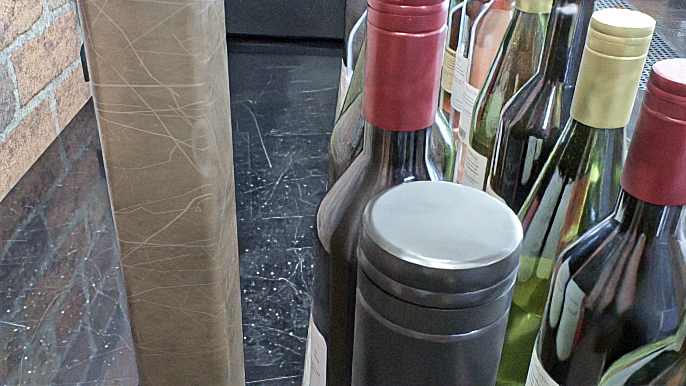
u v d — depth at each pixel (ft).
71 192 2.577
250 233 2.388
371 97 0.995
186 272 0.949
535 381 1.351
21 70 2.644
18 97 2.630
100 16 0.773
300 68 3.660
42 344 1.922
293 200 2.573
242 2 3.817
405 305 0.455
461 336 0.464
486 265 0.439
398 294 0.454
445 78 3.055
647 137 1.073
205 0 0.779
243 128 3.056
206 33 0.795
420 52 0.941
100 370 1.847
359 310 0.501
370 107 1.004
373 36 0.952
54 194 2.563
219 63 0.861
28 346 1.915
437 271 0.435
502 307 0.471
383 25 0.932
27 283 2.137
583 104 1.358
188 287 0.962
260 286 2.152
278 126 3.082
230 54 3.800
